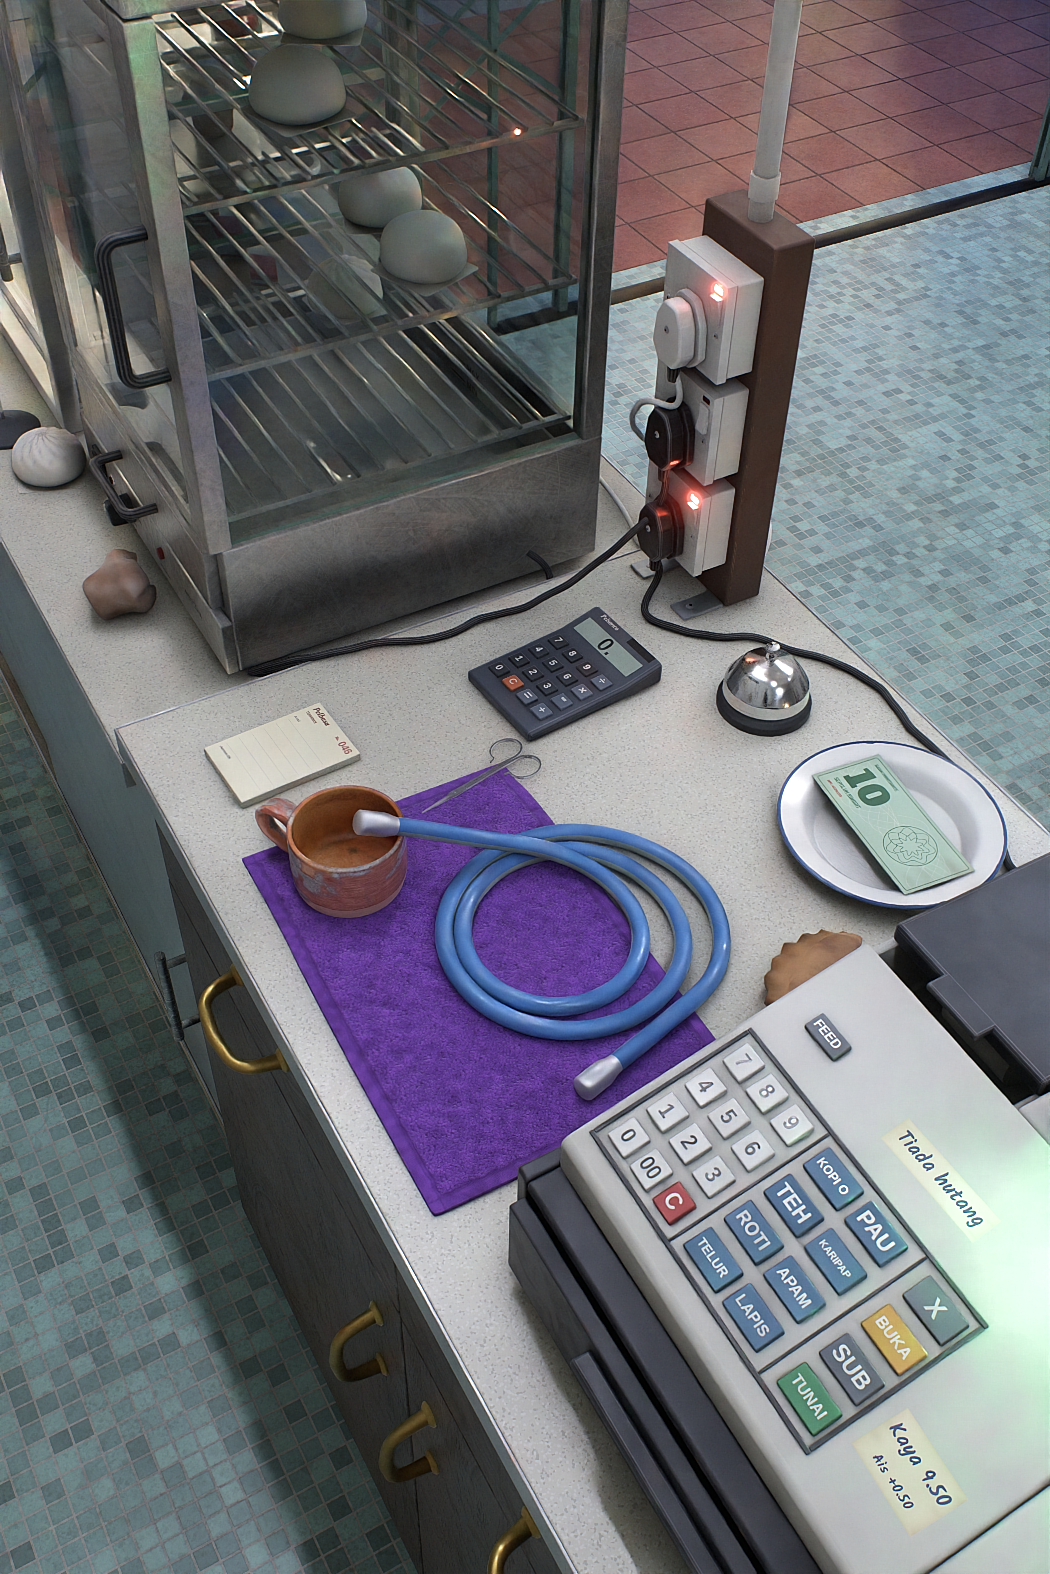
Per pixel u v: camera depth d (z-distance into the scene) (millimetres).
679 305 1258
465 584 1527
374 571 1456
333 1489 1776
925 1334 812
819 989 941
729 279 1234
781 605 1475
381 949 1176
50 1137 2084
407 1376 1246
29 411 1768
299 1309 1761
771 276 1229
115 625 1513
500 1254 1010
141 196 1142
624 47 1231
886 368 3476
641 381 3419
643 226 3923
